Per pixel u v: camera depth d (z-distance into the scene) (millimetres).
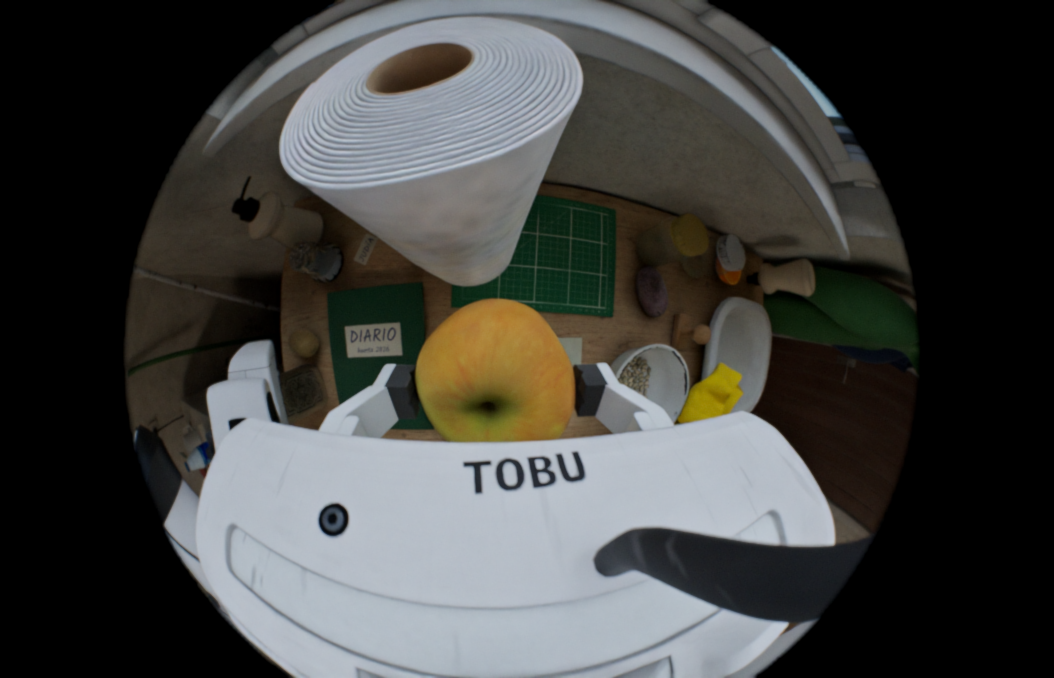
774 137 64
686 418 321
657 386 384
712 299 383
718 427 60
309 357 308
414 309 304
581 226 329
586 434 388
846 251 108
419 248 116
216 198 110
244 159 92
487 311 80
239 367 123
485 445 56
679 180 249
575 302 346
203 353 451
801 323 324
